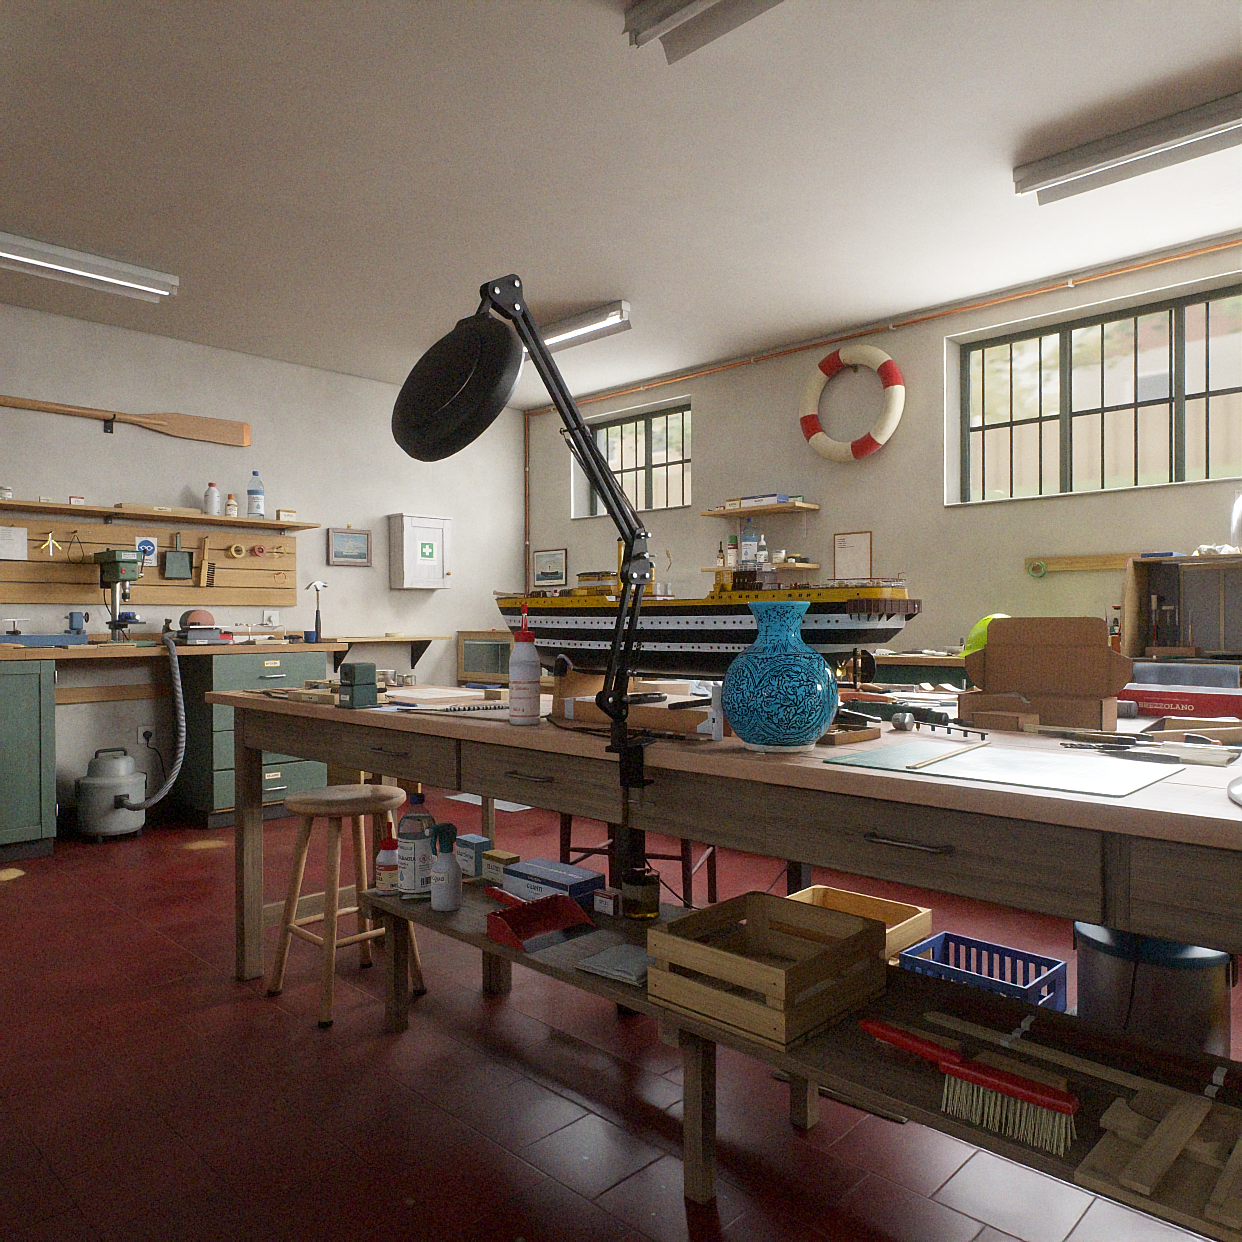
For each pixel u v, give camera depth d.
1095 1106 1.193
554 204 3.183
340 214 3.254
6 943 2.806
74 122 2.648
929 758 1.218
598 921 1.937
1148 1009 1.901
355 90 2.495
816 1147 1.701
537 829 4.310
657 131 2.711
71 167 2.910
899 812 1.151
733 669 1.333
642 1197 1.556
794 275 3.849
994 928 2.901
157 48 2.309
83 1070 2.007
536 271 3.792
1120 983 1.936
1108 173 2.839
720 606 1.534
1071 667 1.757
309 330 4.545
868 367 4.504
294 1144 1.718
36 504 4.034
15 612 4.168
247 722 2.486
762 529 4.947
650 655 1.645
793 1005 1.374
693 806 1.404
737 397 5.056
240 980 2.507
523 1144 1.715
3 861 3.759
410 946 2.405
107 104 2.557
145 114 2.608
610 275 3.840
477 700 2.211
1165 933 0.947
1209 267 3.507
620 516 1.361
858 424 4.544
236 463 4.883
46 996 2.406
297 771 4.599
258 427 4.968
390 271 3.785
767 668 1.291
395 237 3.450
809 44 2.305
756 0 2.034
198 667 4.407
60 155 2.835
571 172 2.957
